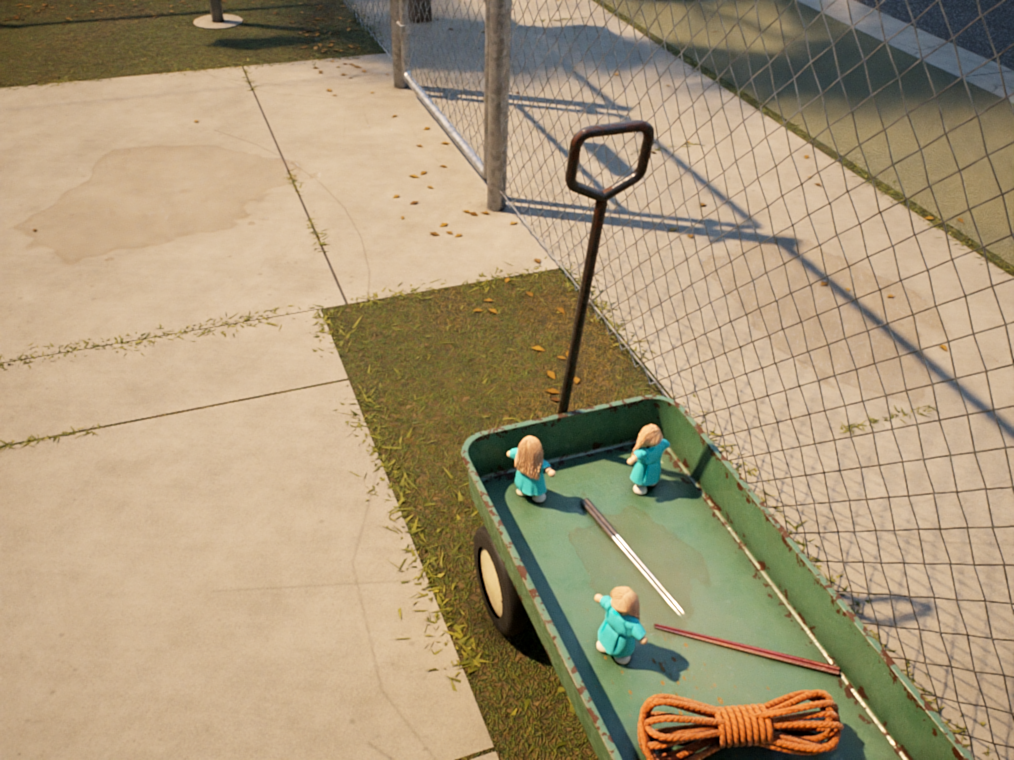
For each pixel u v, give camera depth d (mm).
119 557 1744
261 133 3321
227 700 1512
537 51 4121
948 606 1709
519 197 2718
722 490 1578
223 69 3826
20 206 2833
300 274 2567
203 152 3180
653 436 1563
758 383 2232
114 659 1567
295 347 2293
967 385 2250
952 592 1736
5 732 1456
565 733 1483
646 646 1373
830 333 2412
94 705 1497
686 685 1322
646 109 3612
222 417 2074
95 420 2053
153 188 2954
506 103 2700
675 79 3888
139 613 1644
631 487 1640
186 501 1865
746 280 2611
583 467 1678
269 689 1530
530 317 2431
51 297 2439
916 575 1766
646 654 1362
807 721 1208
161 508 1847
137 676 1542
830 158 3293
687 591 1458
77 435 2012
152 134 3287
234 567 1733
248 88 3665
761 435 2080
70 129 3300
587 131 1246
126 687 1525
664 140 3377
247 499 1874
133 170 3053
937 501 1928
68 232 2714
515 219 2859
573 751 1459
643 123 1270
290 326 2365
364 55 4013
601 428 1693
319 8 4523
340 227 2786
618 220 2874
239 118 3424
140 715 1486
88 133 3277
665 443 1604
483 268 2621
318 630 1626
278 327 2360
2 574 1704
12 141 3205
